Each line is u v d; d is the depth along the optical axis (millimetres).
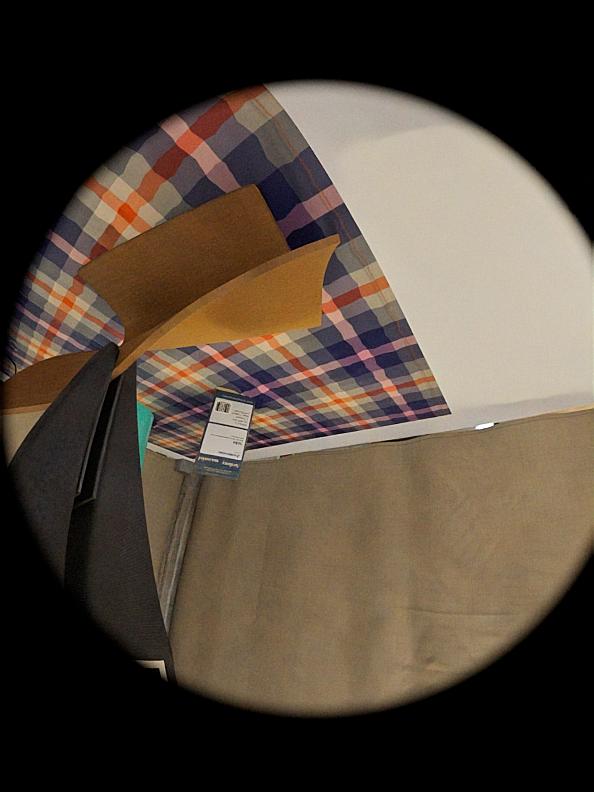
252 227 195
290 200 180
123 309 274
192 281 243
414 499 472
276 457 1410
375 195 173
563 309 230
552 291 216
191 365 368
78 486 66
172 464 806
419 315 261
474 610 344
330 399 416
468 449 457
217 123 138
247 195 171
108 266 229
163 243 208
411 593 406
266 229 196
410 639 373
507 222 175
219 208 181
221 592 599
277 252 213
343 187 171
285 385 392
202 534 722
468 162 146
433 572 396
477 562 373
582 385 326
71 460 67
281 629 483
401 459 520
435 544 413
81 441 73
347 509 537
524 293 224
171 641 617
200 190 176
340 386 382
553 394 352
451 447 471
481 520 398
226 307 146
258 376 377
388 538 461
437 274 221
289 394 413
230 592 589
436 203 172
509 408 395
